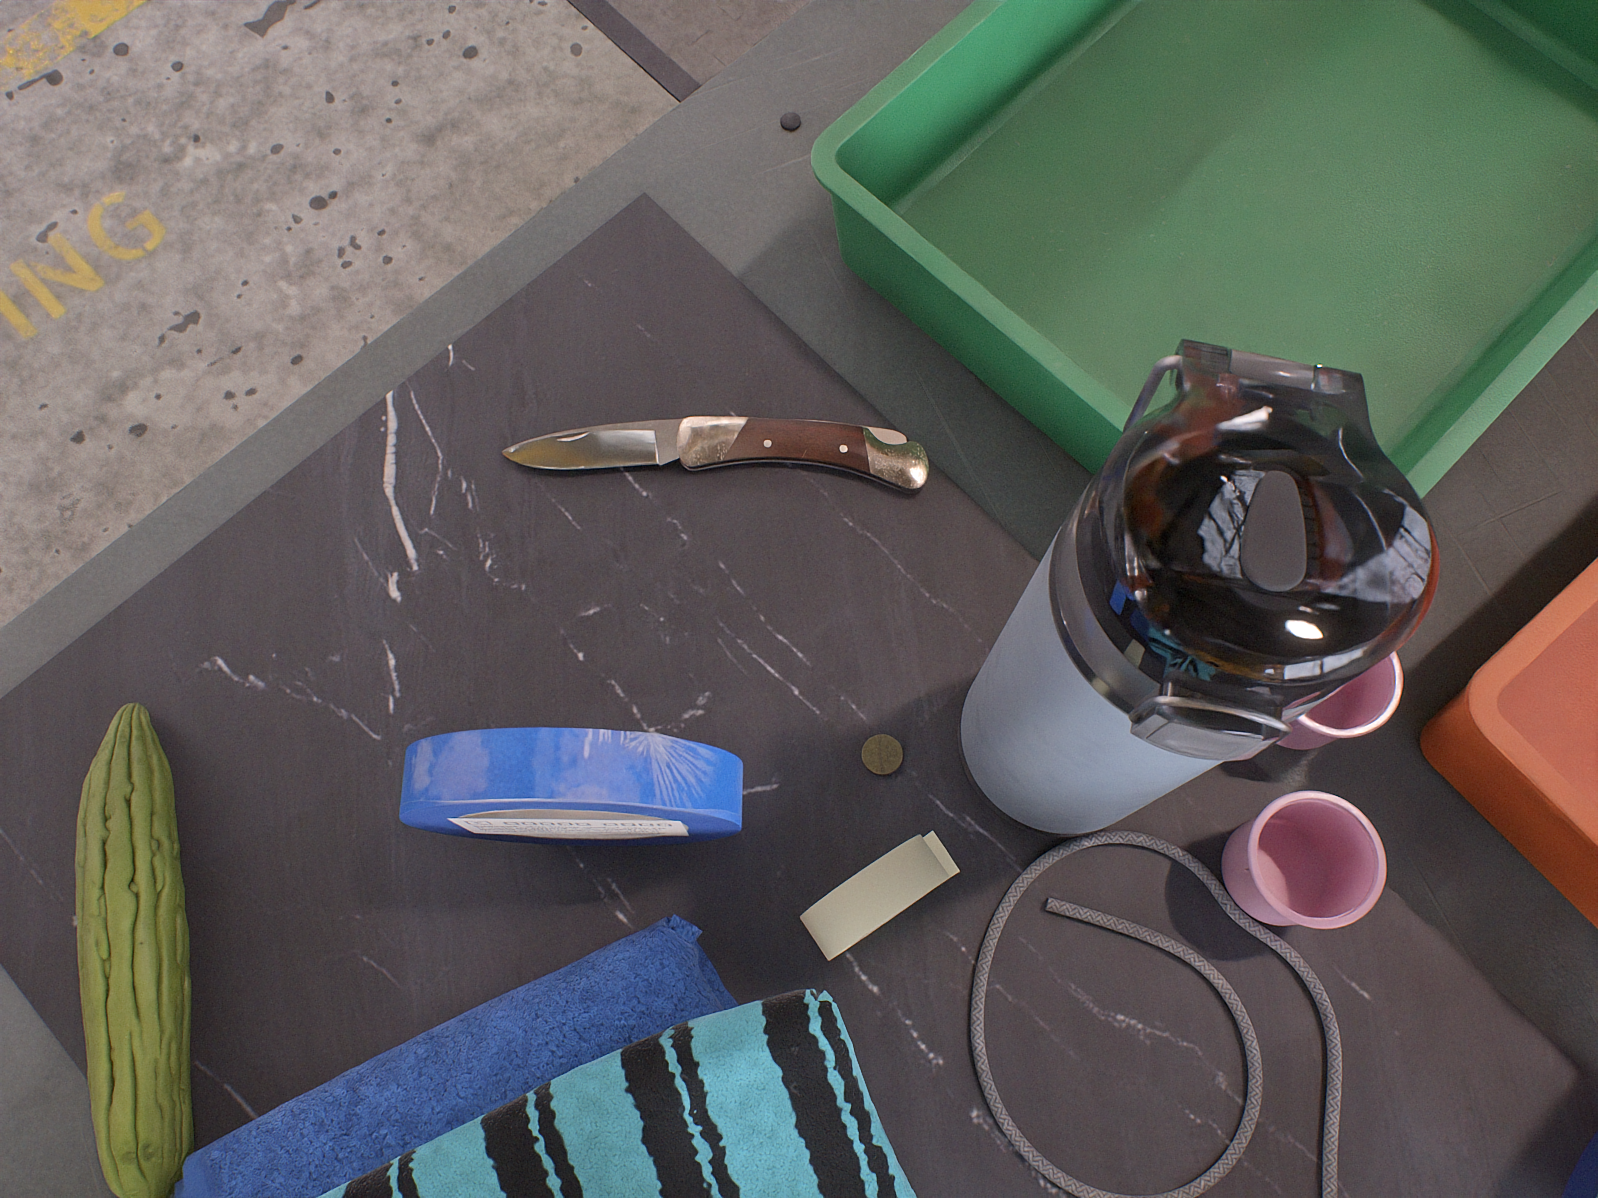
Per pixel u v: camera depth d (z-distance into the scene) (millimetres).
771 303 588
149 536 557
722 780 439
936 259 509
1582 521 556
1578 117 609
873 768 523
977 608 545
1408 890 511
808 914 470
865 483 561
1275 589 277
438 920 509
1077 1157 482
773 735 529
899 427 570
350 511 559
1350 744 528
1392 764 526
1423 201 596
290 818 520
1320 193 598
